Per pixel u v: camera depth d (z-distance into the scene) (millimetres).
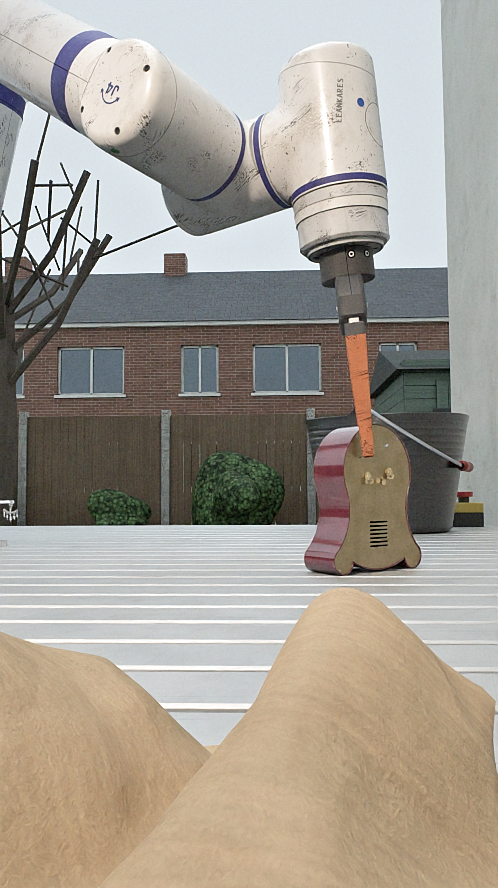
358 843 99
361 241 666
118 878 91
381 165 673
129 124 588
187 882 88
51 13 696
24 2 717
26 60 688
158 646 355
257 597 517
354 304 638
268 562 773
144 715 180
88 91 617
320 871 90
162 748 175
